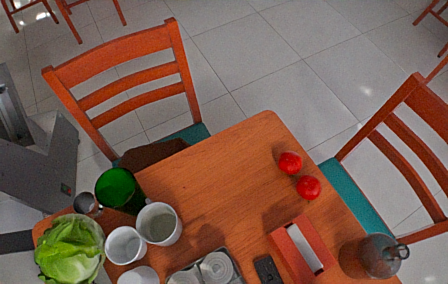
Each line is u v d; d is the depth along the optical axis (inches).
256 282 23.29
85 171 60.04
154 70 34.06
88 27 82.49
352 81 70.54
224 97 68.75
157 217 25.71
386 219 53.96
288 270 22.93
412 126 64.01
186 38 78.78
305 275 21.35
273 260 23.70
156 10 85.16
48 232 20.11
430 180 57.52
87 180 59.04
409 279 48.38
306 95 68.61
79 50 77.80
